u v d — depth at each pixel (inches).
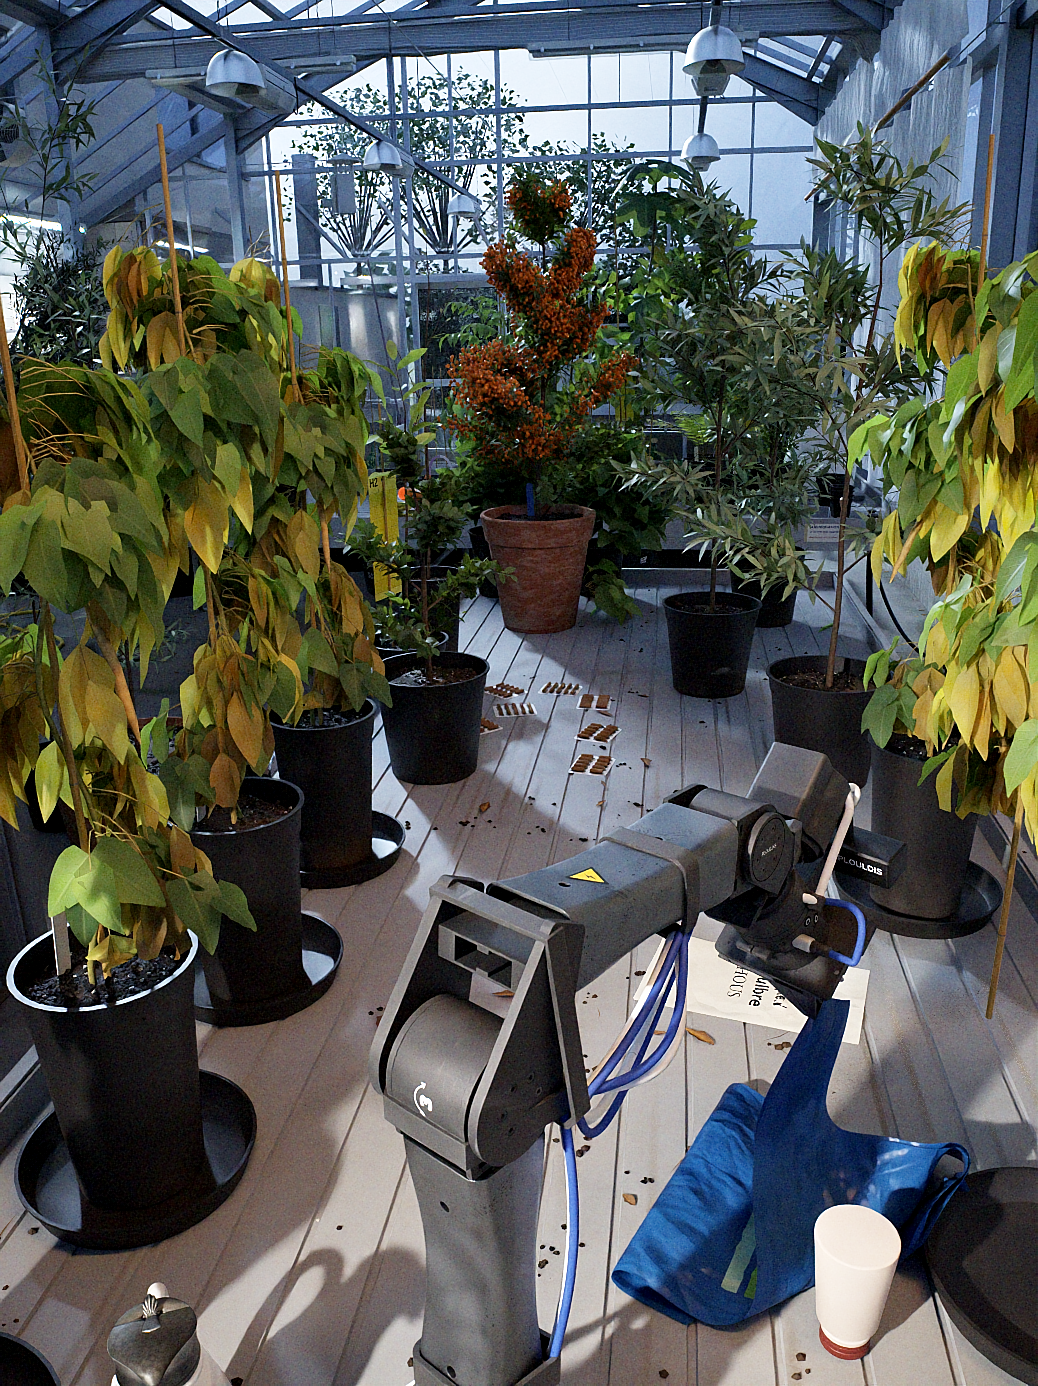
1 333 29.37
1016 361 23.95
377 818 65.56
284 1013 47.58
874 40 272.15
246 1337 32.12
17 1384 30.39
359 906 57.13
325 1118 41.48
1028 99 167.99
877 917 53.25
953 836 52.20
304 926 54.03
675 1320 32.43
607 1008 47.98
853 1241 29.88
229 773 43.97
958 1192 35.74
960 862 53.13
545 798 69.92
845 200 59.57
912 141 213.62
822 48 346.13
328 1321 32.65
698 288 153.68
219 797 44.23
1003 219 174.64
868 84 281.77
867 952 51.71
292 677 45.03
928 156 210.33
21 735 34.41
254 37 290.39
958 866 53.16
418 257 432.77
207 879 34.38
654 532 116.32
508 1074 19.89
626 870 23.75
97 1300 33.42
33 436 33.25
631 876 23.45
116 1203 36.67
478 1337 22.36
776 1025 46.32
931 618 38.03
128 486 31.20
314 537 53.96
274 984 48.84
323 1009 48.35
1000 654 36.57
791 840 27.92
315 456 51.92
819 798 29.99
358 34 287.22
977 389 36.50
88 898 32.13
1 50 298.33
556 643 104.70
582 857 24.36
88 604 31.46
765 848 26.79
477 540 121.11
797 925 29.86
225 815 48.94
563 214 101.01
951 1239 34.82
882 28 266.87
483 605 120.02
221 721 44.20
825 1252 29.61
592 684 92.73
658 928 23.79
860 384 63.47
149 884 33.21
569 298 103.91
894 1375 30.34
